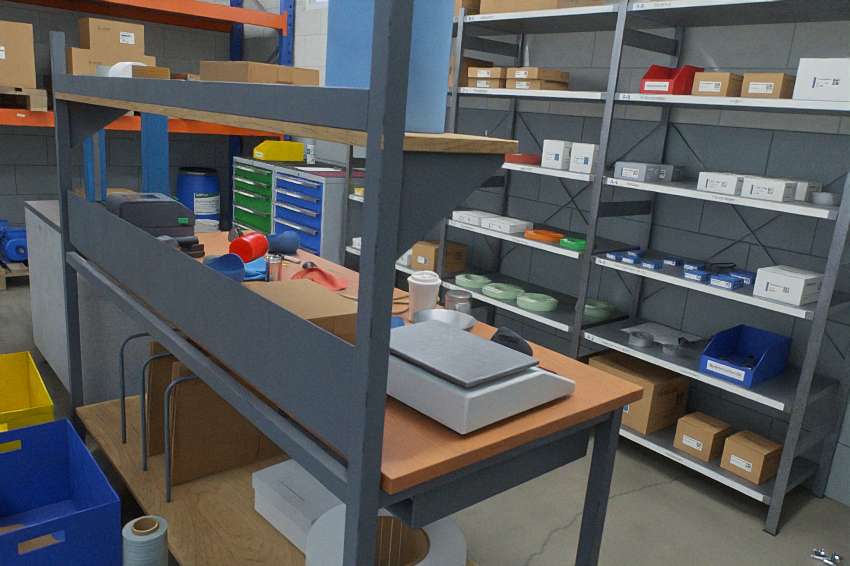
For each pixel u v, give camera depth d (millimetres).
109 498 1974
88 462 2137
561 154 3195
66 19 5604
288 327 1235
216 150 6698
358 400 1041
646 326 3286
